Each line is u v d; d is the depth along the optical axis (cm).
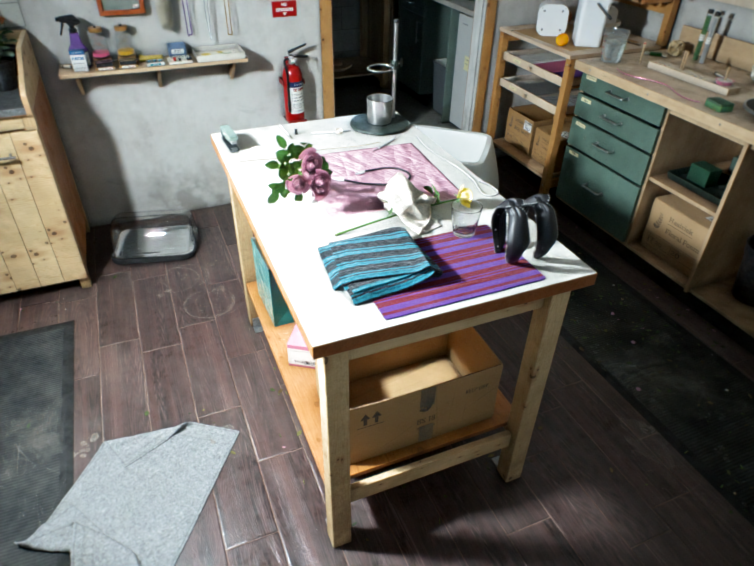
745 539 181.3
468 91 383.4
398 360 202.3
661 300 280.4
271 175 186.2
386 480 171.4
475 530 182.5
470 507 188.9
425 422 174.5
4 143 231.2
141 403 222.7
